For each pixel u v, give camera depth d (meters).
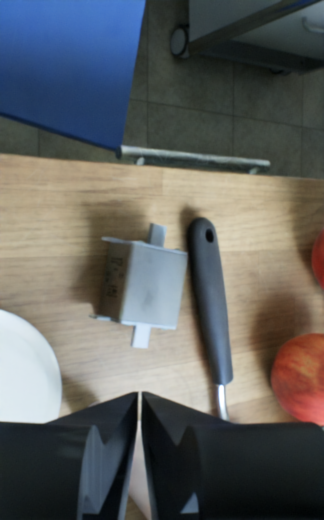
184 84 1.504
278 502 0.071
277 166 1.731
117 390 0.363
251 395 0.436
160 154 0.454
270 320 0.444
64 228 0.335
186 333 0.394
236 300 0.421
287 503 0.071
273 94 1.704
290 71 1.613
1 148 1.220
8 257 0.315
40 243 0.326
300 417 0.415
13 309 0.319
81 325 0.345
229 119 1.605
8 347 0.311
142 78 1.424
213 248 0.385
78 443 0.074
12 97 0.450
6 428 0.077
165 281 0.345
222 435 0.077
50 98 0.469
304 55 1.452
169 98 1.477
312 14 1.151
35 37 0.459
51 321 0.333
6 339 0.310
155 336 0.378
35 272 0.325
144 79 1.428
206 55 1.543
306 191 0.461
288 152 1.757
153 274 0.339
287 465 0.074
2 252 0.313
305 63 1.610
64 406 0.341
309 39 1.318
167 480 0.100
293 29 1.243
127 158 0.438
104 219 0.351
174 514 0.112
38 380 0.323
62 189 0.333
